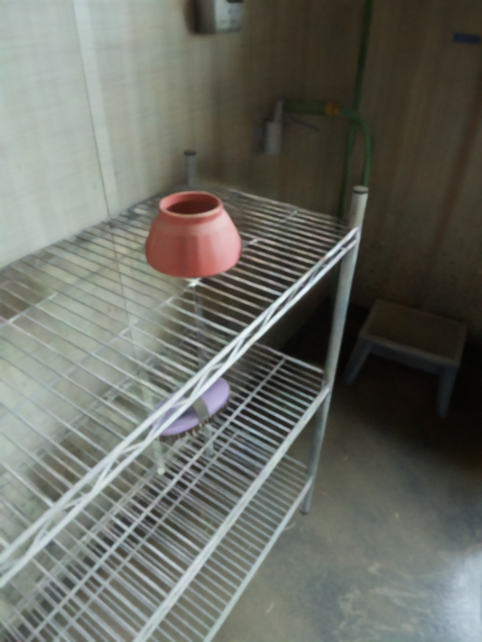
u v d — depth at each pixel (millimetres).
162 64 806
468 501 1388
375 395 1762
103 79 715
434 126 1525
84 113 709
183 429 852
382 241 1864
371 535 1303
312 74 1281
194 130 945
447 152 1544
